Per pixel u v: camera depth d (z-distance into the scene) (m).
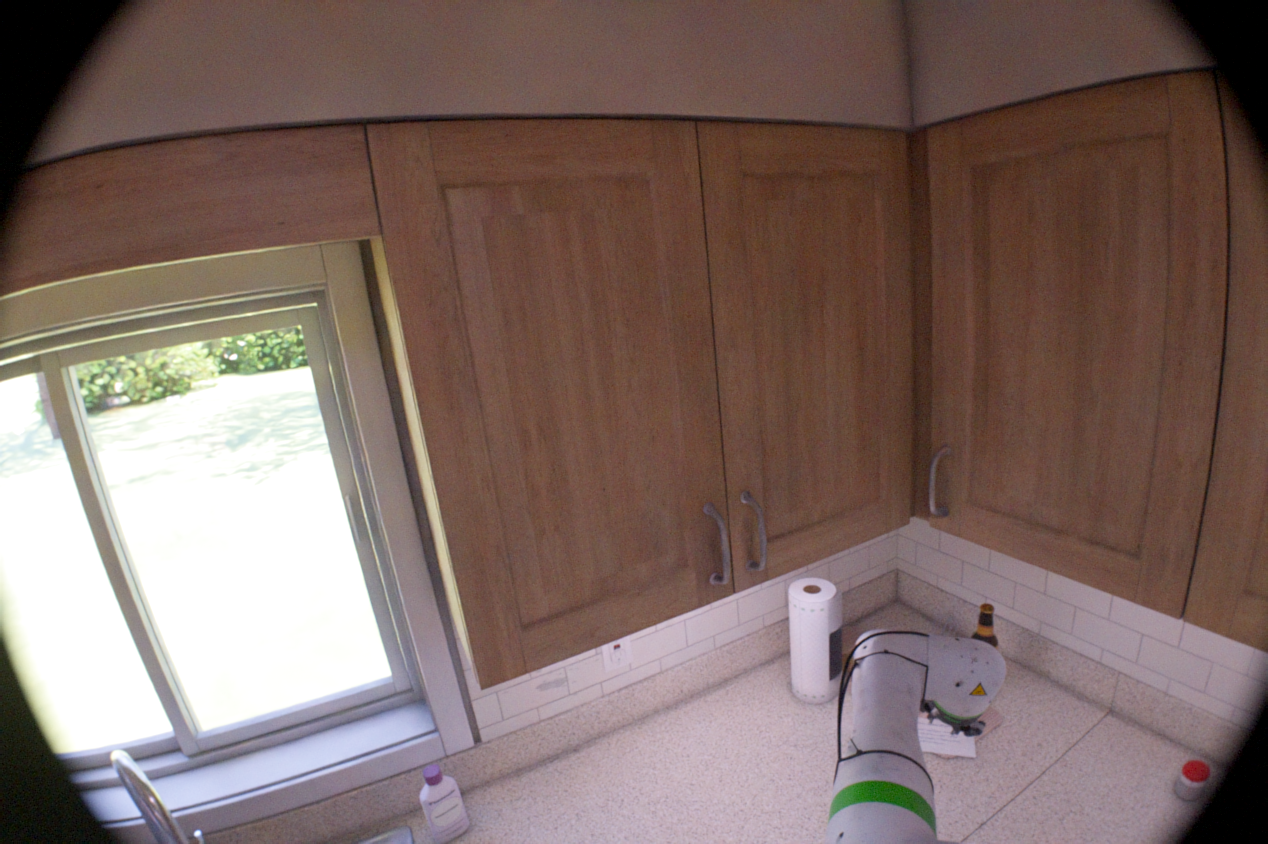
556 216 0.751
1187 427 0.710
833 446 1.045
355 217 0.647
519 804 1.139
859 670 0.883
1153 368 0.743
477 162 0.694
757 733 1.269
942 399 1.073
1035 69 0.768
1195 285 0.667
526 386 0.773
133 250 0.551
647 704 1.352
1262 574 0.642
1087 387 0.830
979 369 0.997
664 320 0.854
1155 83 0.641
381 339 0.983
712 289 0.873
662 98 0.768
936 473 1.119
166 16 0.503
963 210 0.950
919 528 1.589
